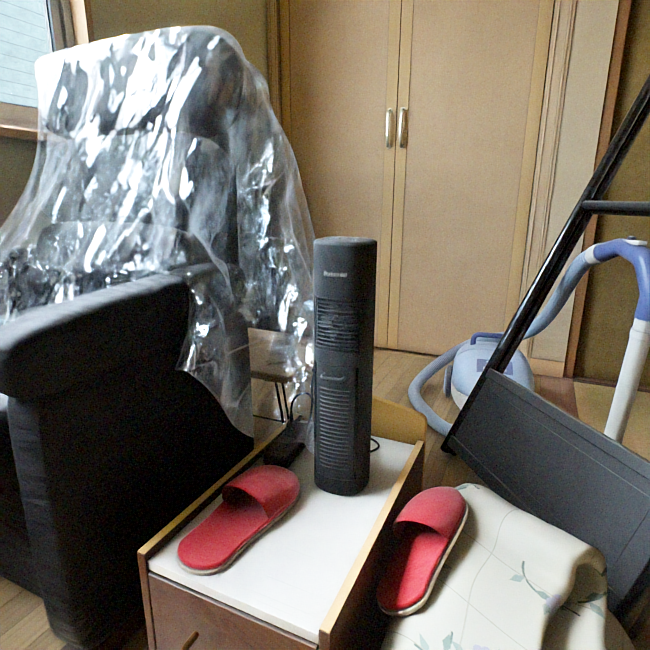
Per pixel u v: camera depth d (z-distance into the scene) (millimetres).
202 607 575
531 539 665
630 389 957
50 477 574
